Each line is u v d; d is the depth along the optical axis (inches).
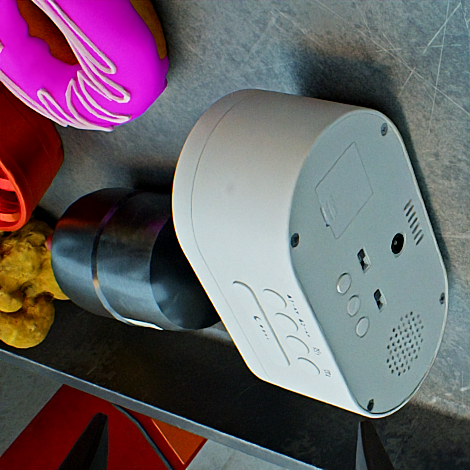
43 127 21.29
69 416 45.79
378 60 15.50
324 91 16.62
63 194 23.71
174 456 49.38
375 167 15.73
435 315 18.15
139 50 16.45
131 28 16.26
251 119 15.03
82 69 17.18
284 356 16.44
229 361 24.38
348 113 14.87
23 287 24.75
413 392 18.06
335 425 22.42
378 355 16.89
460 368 20.71
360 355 16.45
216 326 24.76
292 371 16.77
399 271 16.89
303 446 22.23
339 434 22.23
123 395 24.42
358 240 15.75
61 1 15.83
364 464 9.92
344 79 16.18
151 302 19.31
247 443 22.66
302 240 14.62
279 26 16.02
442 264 17.96
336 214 15.16
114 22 16.12
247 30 16.46
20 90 18.16
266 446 22.45
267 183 14.42
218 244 15.06
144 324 20.18
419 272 17.41
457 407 21.82
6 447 45.38
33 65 18.02
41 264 24.34
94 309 20.72
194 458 50.93
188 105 18.74
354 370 16.40
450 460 21.16
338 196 15.11
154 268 19.11
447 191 16.93
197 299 19.59
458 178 16.56
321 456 21.95
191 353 24.83
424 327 17.92
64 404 46.15
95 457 9.51
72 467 9.23
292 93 17.05
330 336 15.67
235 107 15.33
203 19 16.79
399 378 17.58
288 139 14.56
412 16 14.53
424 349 18.08
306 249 14.74
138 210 19.71
